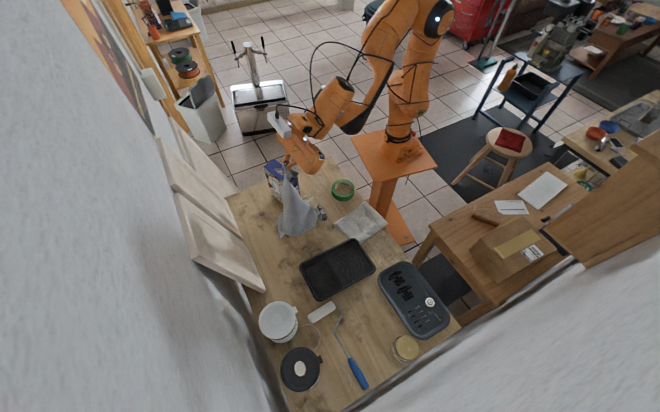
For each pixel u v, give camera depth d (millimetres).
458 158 2461
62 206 290
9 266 200
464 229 1195
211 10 4035
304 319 1010
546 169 1385
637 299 300
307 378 803
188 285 572
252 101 2361
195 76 2602
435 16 815
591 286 505
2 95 277
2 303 183
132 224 439
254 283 974
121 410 242
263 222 1237
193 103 2182
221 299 804
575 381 215
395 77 1169
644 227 593
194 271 662
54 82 399
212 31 3762
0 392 159
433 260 1656
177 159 956
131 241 409
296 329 961
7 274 196
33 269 219
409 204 2191
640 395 156
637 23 2808
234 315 879
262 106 2372
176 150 1280
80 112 440
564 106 2875
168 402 316
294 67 3275
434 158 2461
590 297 433
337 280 1074
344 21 3930
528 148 1884
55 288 232
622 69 3251
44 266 231
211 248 795
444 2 807
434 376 630
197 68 2617
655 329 215
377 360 938
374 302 1044
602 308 345
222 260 815
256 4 4239
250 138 2605
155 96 1295
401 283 1080
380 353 950
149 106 1104
